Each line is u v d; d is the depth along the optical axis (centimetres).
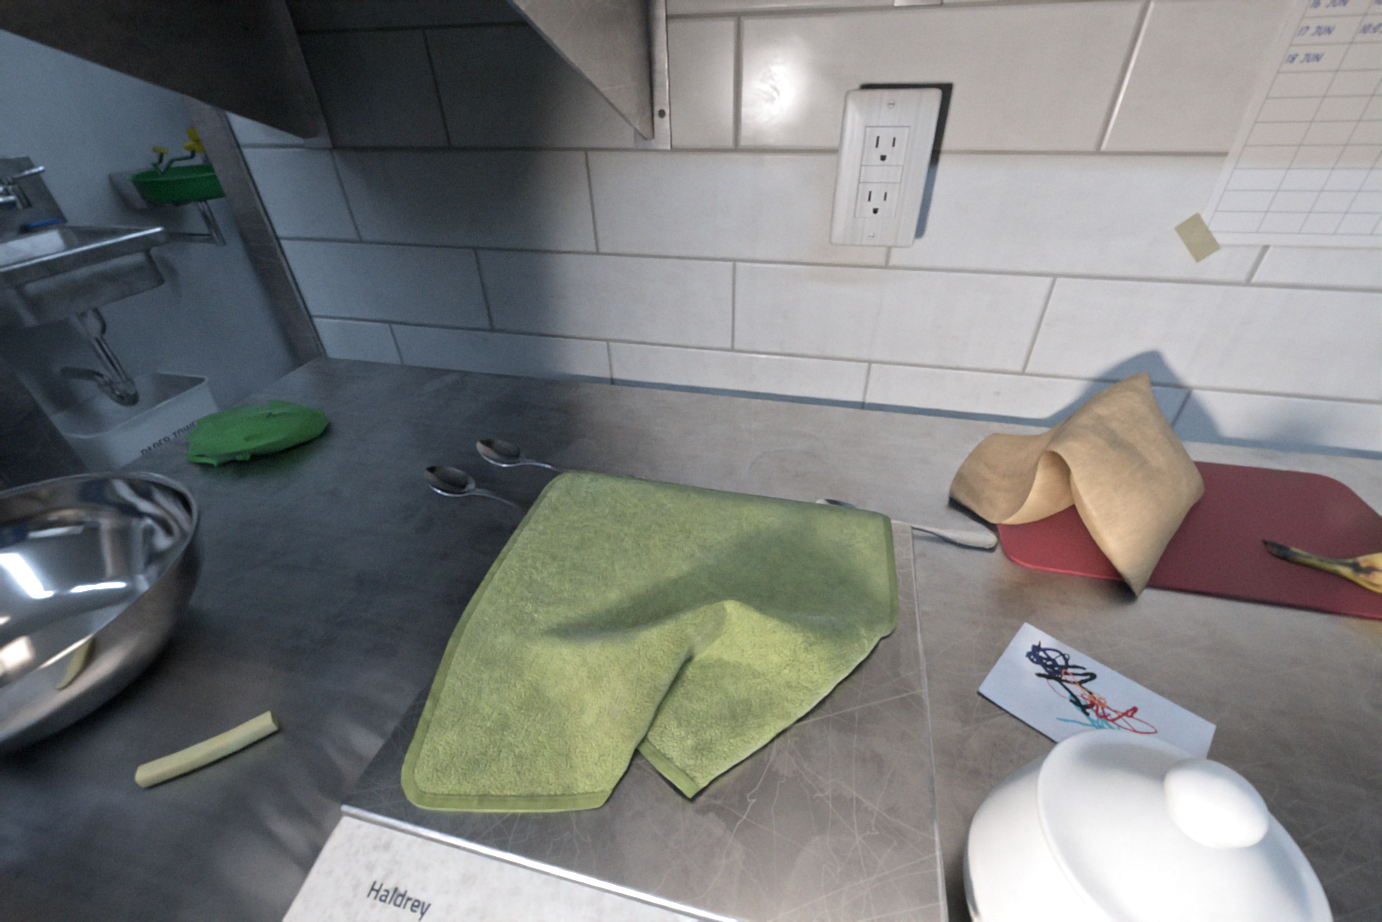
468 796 25.3
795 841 23.7
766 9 47.6
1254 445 57.8
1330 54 41.2
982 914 22.5
